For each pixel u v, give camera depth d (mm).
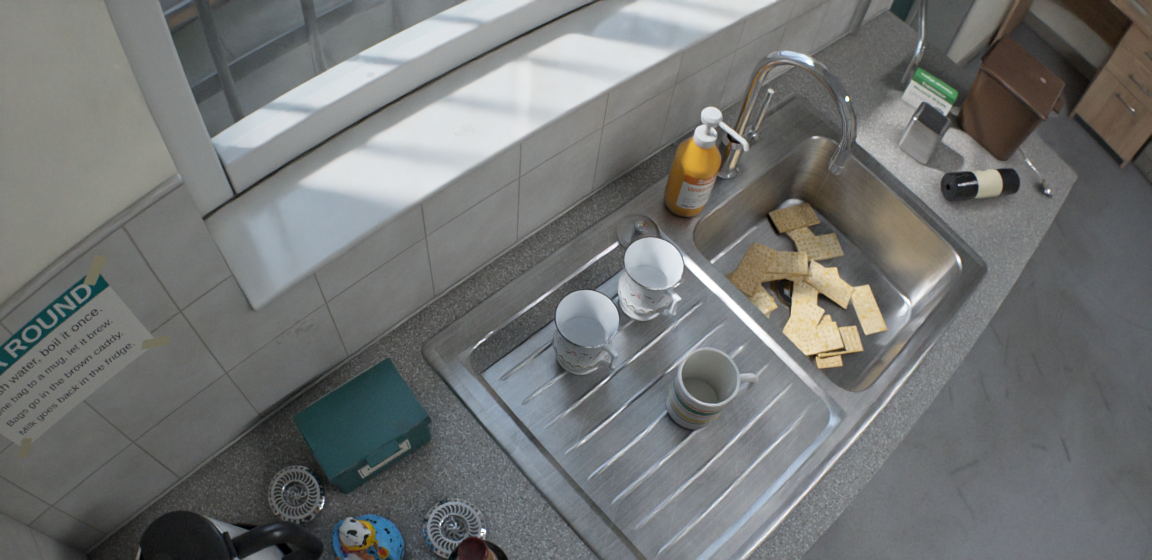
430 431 919
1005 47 1245
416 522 882
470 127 878
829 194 1353
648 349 1036
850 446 979
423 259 945
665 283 1057
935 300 1189
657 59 970
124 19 521
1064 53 3124
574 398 990
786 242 1359
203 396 788
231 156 763
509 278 1070
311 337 880
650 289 963
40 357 537
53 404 587
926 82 1294
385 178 829
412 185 827
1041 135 2751
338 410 858
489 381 992
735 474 953
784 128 1273
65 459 651
